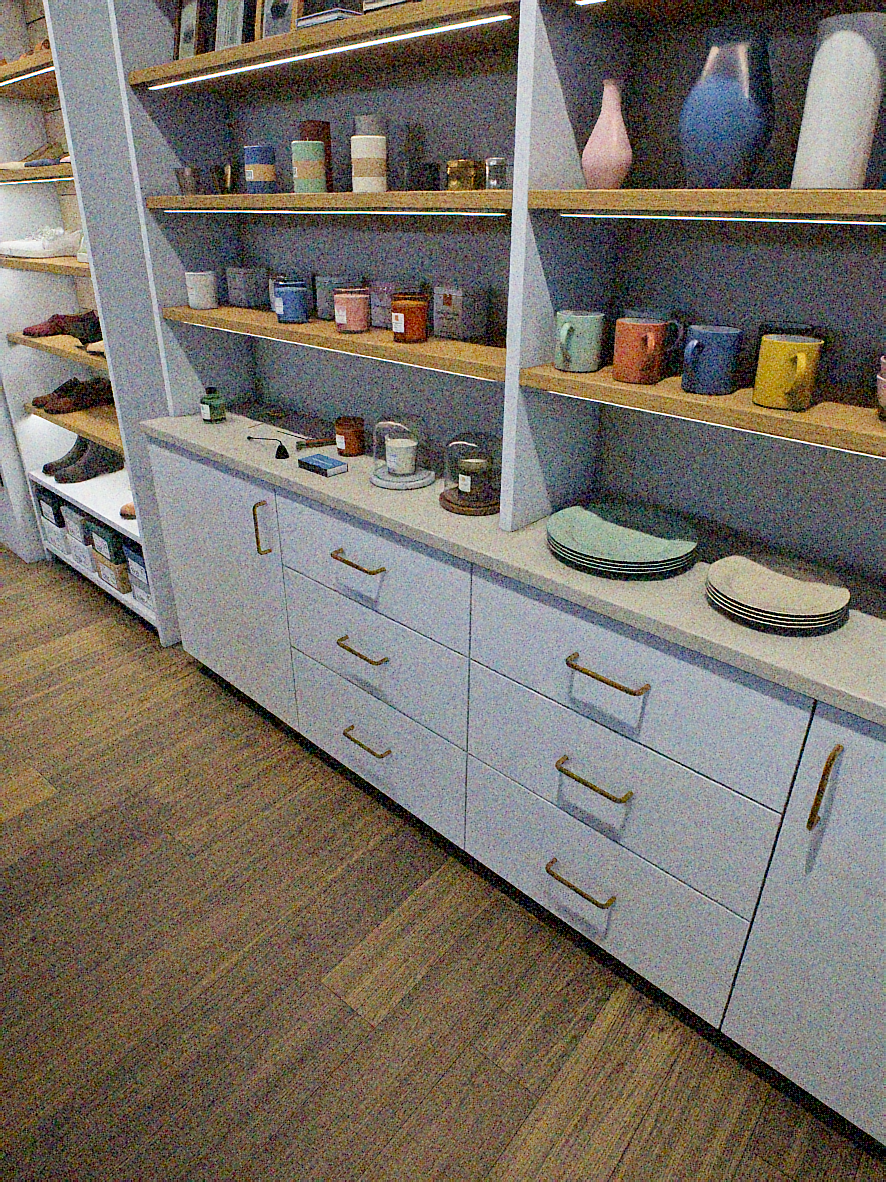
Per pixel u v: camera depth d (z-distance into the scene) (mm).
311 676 1987
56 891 1735
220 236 2149
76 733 2258
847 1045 1177
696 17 1166
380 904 1712
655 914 1383
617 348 1204
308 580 1839
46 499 3097
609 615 1214
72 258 2664
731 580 1209
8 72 2206
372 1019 1466
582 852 1467
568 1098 1334
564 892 1548
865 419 1018
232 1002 1496
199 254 2122
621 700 1271
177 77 1736
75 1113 1303
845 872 1081
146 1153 1248
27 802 1995
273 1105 1321
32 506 3261
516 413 1347
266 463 1832
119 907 1698
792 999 1224
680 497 1484
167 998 1501
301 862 1821
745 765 1141
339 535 1685
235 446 1959
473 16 1174
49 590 3093
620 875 1414
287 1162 1239
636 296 1409
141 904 1706
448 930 1651
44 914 1678
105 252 2127
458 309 1581
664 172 1297
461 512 1527
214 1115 1304
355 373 2036
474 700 1545
